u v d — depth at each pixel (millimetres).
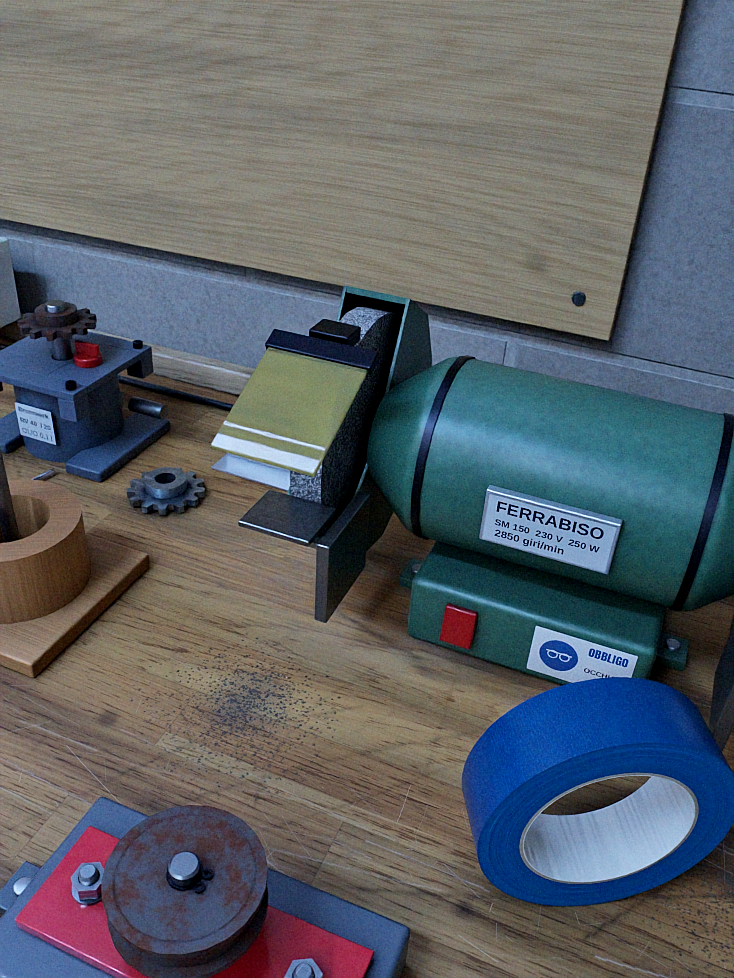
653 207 624
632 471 450
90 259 847
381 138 658
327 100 659
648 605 514
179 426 760
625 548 457
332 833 429
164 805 436
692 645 560
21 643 509
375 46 625
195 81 692
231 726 482
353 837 427
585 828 415
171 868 314
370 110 650
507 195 643
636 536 452
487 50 597
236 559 608
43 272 878
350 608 571
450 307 707
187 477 678
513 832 363
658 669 540
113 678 507
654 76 566
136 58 701
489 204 652
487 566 537
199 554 610
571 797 455
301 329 794
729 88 568
